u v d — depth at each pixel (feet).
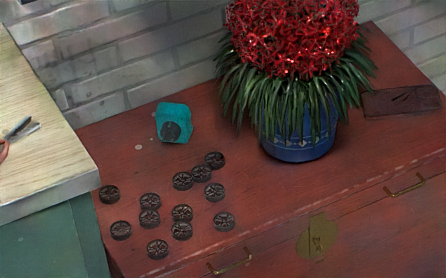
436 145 7.911
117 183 7.653
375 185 7.762
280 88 7.332
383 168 7.763
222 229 7.367
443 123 8.054
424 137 7.961
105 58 8.096
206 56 8.561
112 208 7.506
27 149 5.969
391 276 8.591
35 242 6.076
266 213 7.489
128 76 8.303
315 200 7.567
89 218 6.251
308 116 7.412
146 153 7.838
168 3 8.073
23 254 6.088
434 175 8.051
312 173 7.727
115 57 8.136
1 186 5.796
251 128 8.005
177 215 7.471
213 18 8.364
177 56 8.429
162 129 7.730
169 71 8.483
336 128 8.012
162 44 8.273
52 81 7.986
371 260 8.317
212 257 7.367
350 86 7.249
